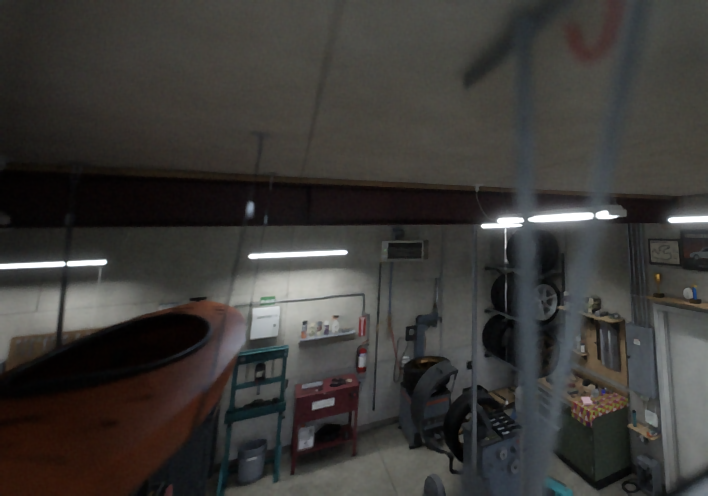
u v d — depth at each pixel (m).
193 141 1.465
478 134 1.434
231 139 1.445
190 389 1.169
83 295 4.470
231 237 5.290
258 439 4.937
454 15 0.640
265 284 5.414
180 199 2.184
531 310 0.566
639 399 4.724
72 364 1.777
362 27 0.672
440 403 5.585
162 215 2.133
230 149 1.614
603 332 5.261
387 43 0.730
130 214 2.064
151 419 0.972
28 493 0.683
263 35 0.693
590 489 4.429
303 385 5.299
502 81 0.927
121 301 4.629
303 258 5.709
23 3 0.586
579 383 5.338
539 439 0.489
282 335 5.429
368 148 1.642
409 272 6.502
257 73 0.856
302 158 1.834
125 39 0.698
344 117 1.194
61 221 1.926
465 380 6.732
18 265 3.924
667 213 4.474
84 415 0.933
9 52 0.739
